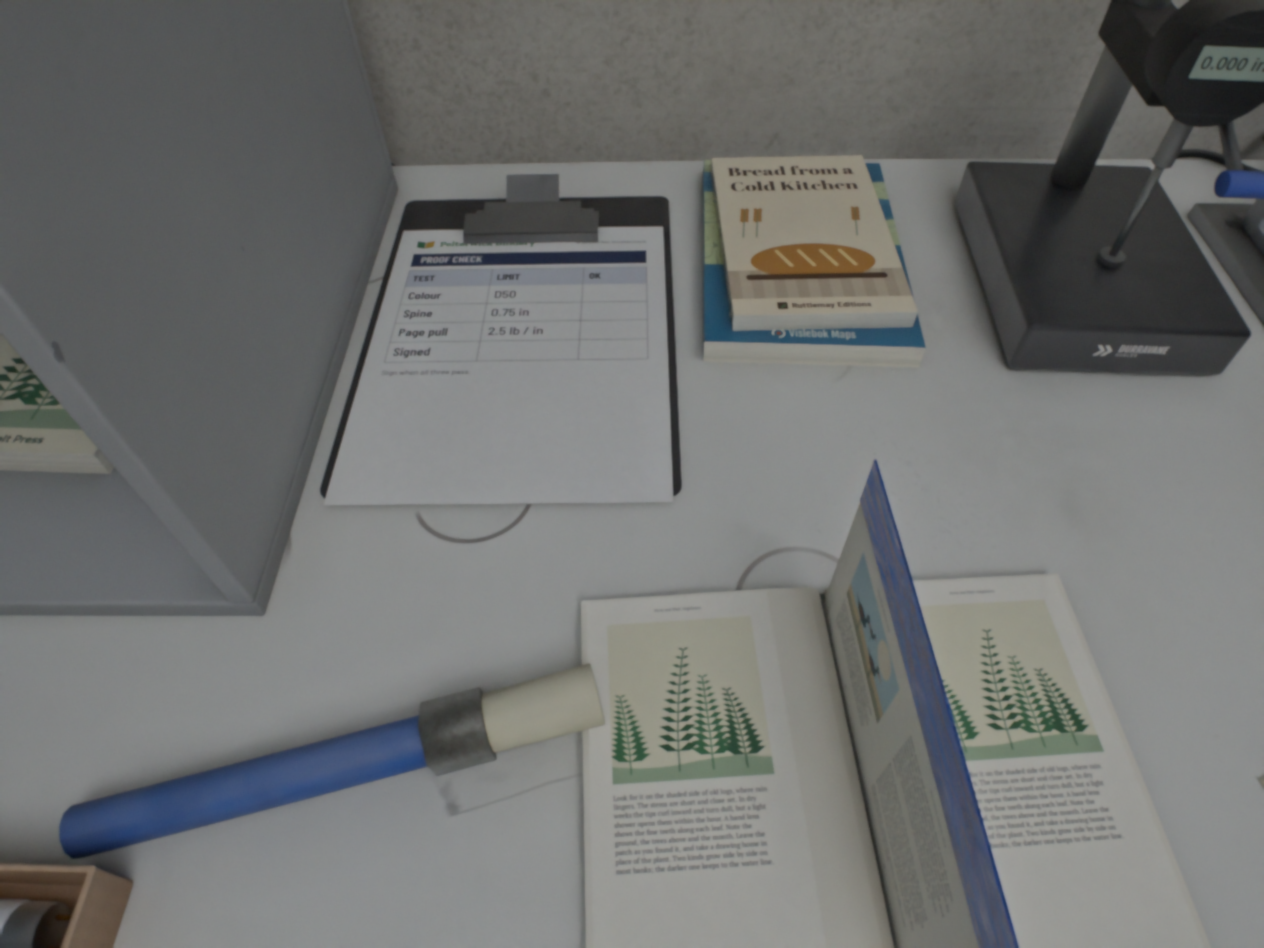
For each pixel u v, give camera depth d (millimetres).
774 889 351
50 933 336
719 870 357
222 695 421
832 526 481
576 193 696
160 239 352
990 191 613
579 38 684
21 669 431
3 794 390
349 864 370
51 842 376
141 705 418
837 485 499
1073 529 476
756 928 342
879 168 680
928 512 486
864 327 558
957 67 702
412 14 667
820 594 452
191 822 363
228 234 412
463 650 435
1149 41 484
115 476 493
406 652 435
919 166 715
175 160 363
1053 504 488
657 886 353
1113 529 476
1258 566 458
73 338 297
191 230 377
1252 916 348
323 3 535
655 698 407
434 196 698
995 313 577
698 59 698
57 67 287
